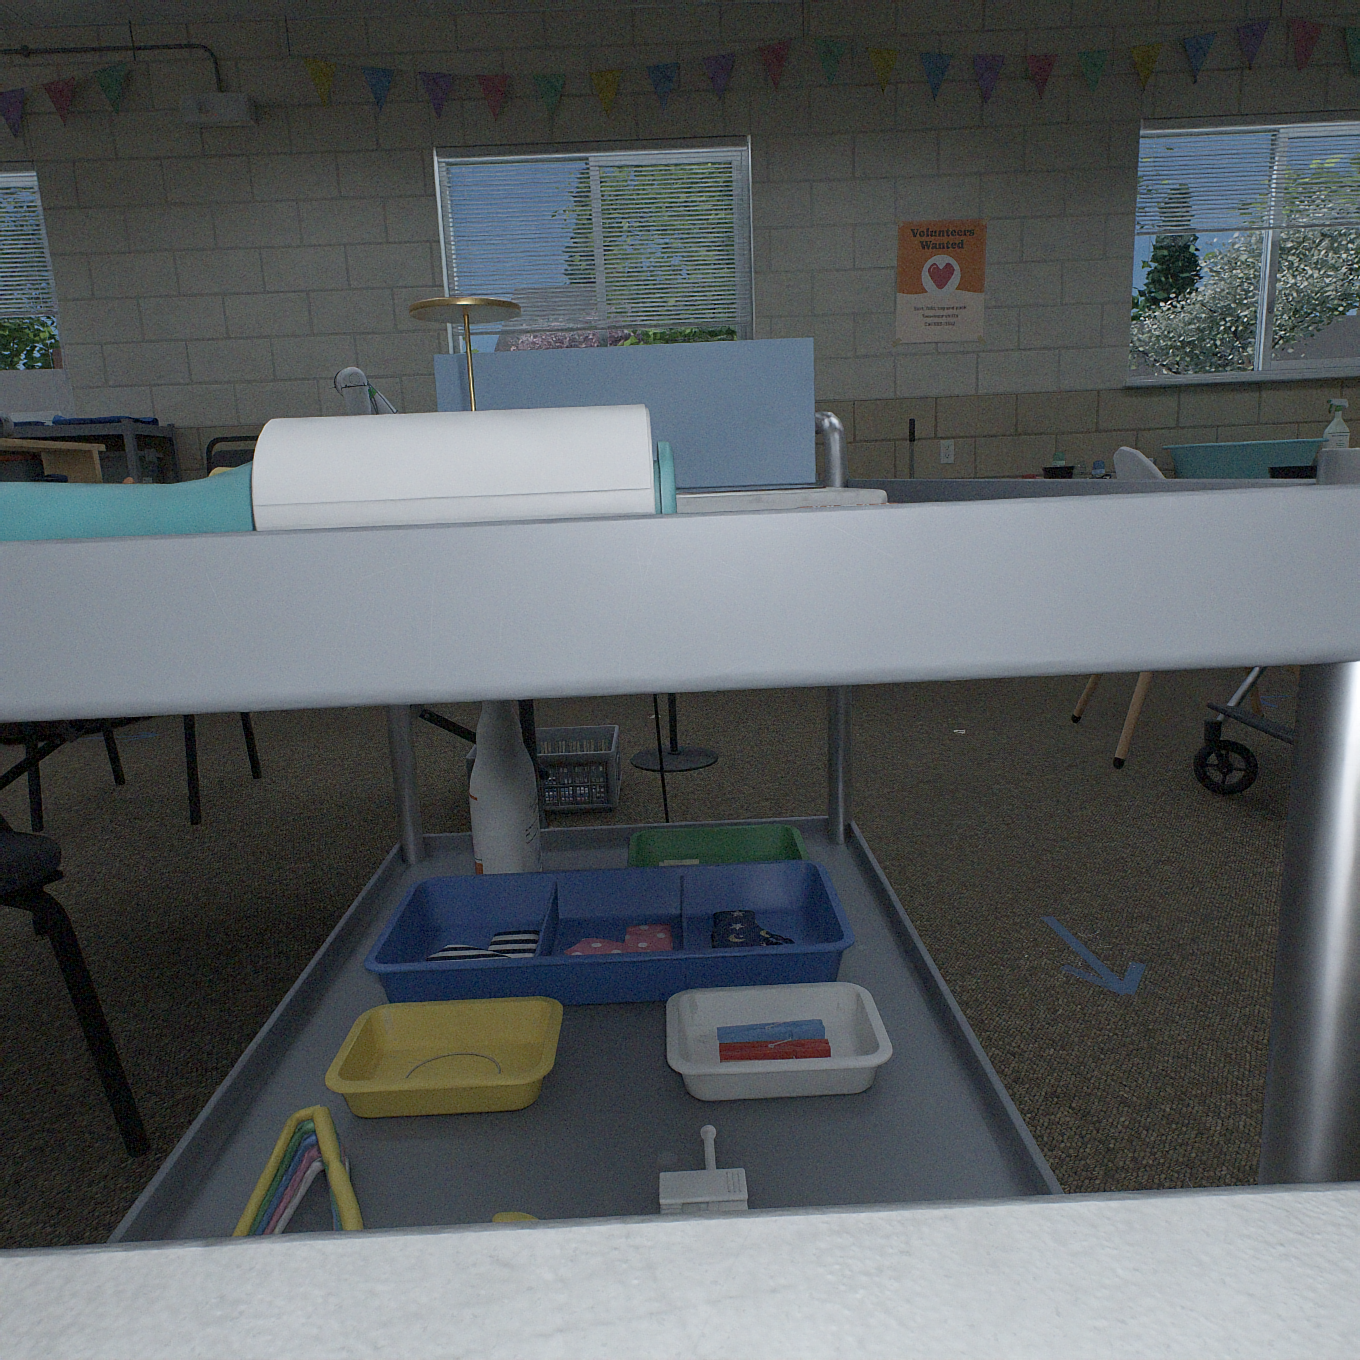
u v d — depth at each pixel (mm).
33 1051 1644
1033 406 4989
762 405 685
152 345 4849
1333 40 4686
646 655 228
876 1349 162
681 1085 636
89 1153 1381
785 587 226
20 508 255
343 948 837
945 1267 178
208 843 2592
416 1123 609
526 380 686
